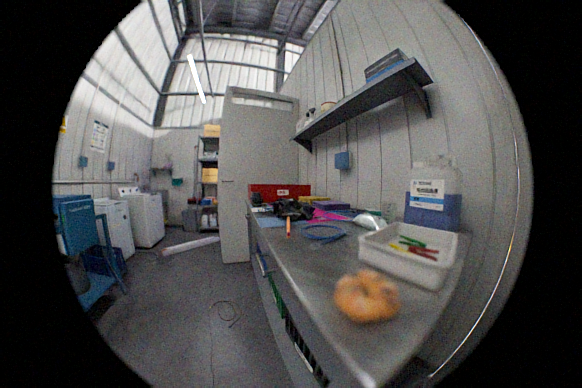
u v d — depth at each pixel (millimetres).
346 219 618
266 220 593
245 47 2921
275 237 404
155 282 901
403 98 558
